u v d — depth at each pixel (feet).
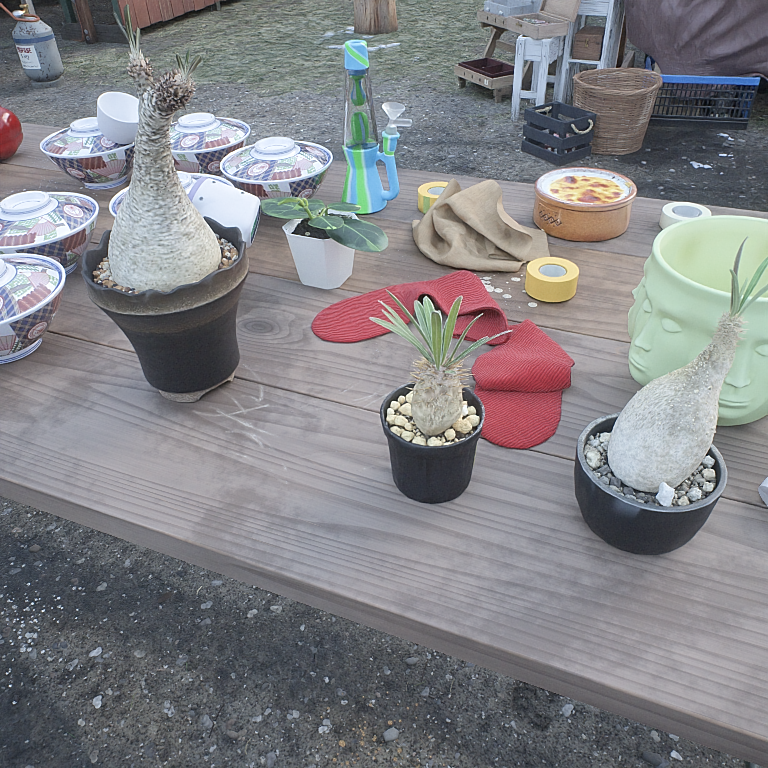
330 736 3.685
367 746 3.637
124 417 1.960
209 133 3.131
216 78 14.275
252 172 2.785
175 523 1.645
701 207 2.751
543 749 3.594
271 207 2.448
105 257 1.900
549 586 1.471
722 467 1.468
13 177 3.457
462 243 2.551
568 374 1.930
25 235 2.401
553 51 10.833
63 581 4.531
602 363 2.080
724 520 1.594
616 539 1.493
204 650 4.101
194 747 3.665
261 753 3.628
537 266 2.387
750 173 9.423
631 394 1.961
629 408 1.451
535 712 3.747
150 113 1.492
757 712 1.247
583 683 1.322
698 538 1.557
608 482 1.458
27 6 13.466
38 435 1.912
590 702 1.350
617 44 11.659
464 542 1.571
